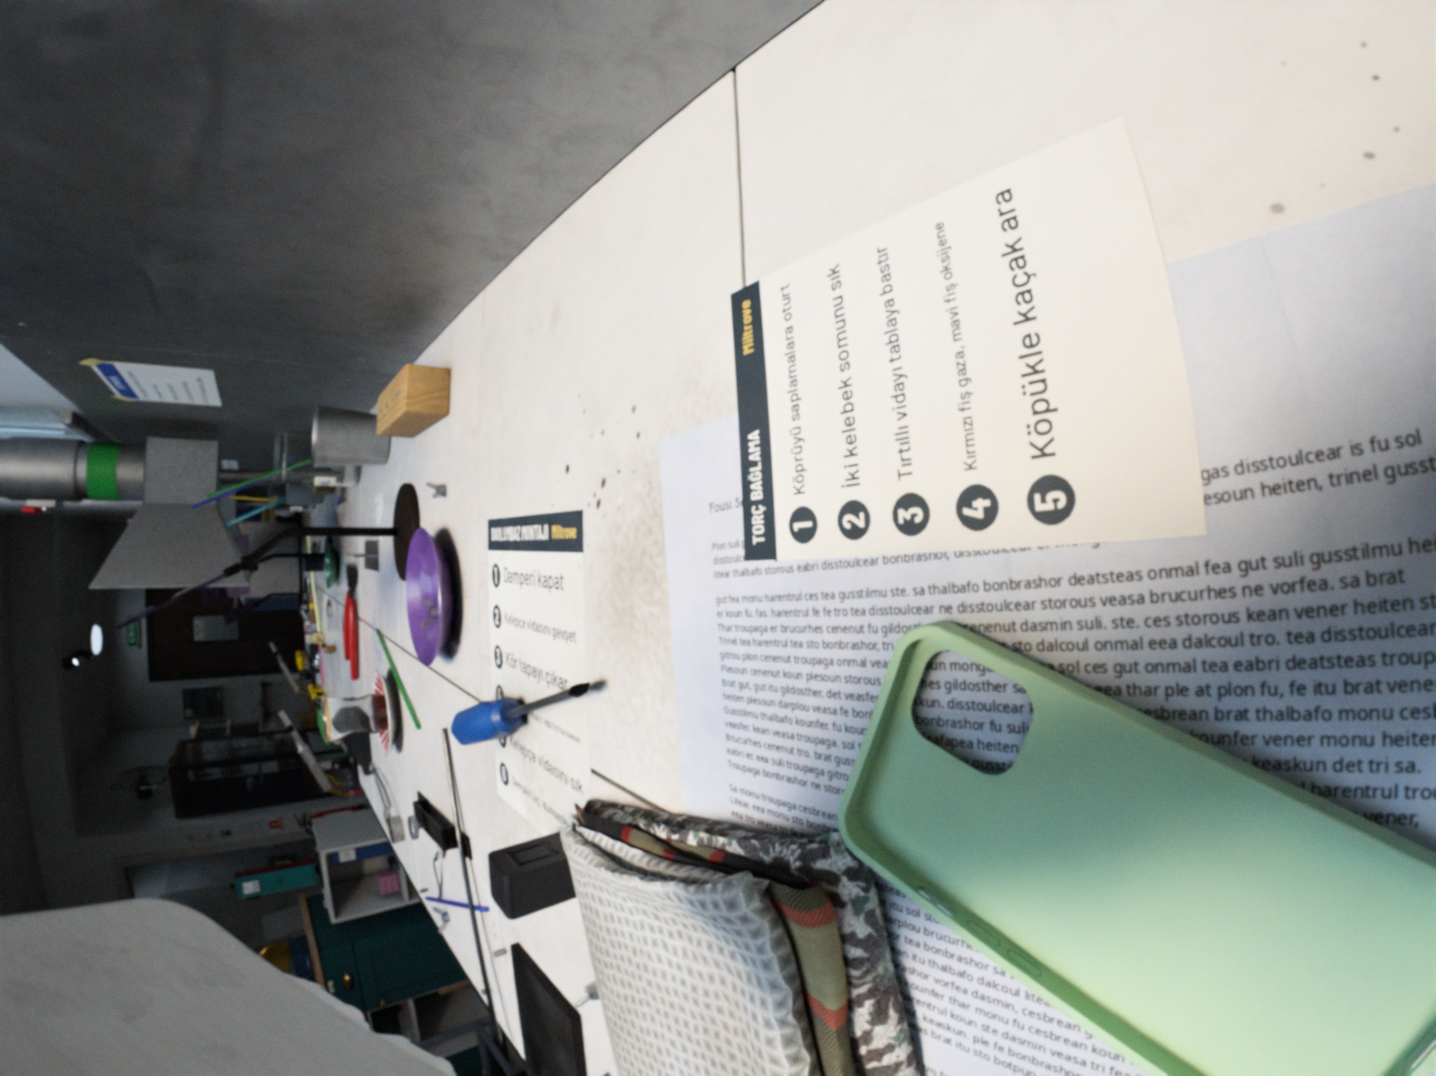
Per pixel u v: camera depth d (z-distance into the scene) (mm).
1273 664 96
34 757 2565
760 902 161
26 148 196
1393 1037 61
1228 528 105
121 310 402
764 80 218
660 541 264
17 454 663
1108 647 125
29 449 678
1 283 311
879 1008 147
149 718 4838
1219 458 107
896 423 173
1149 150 115
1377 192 78
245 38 178
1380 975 66
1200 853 99
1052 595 136
